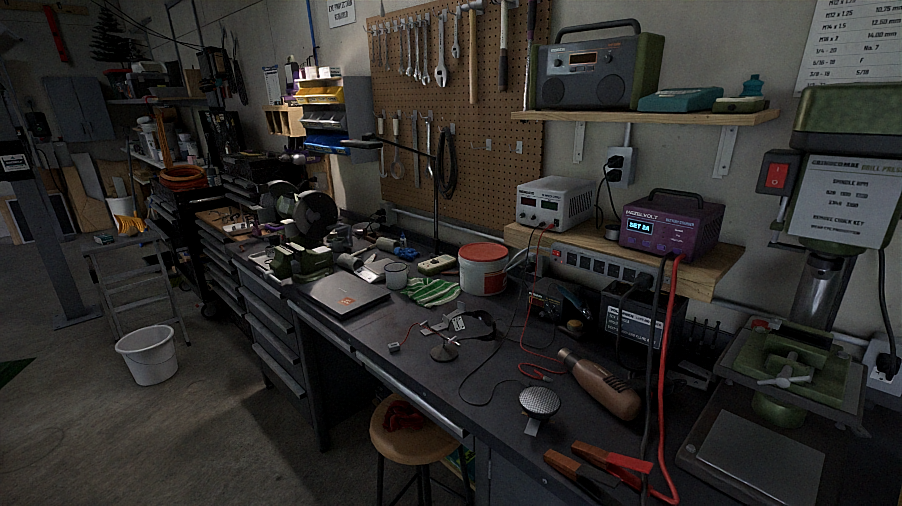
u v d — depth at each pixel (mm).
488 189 1601
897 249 862
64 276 3177
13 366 2721
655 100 909
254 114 3122
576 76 1065
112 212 5443
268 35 2614
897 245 860
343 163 2379
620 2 1111
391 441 1228
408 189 1965
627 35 1049
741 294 1093
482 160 1583
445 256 1766
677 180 1129
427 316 1370
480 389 1028
